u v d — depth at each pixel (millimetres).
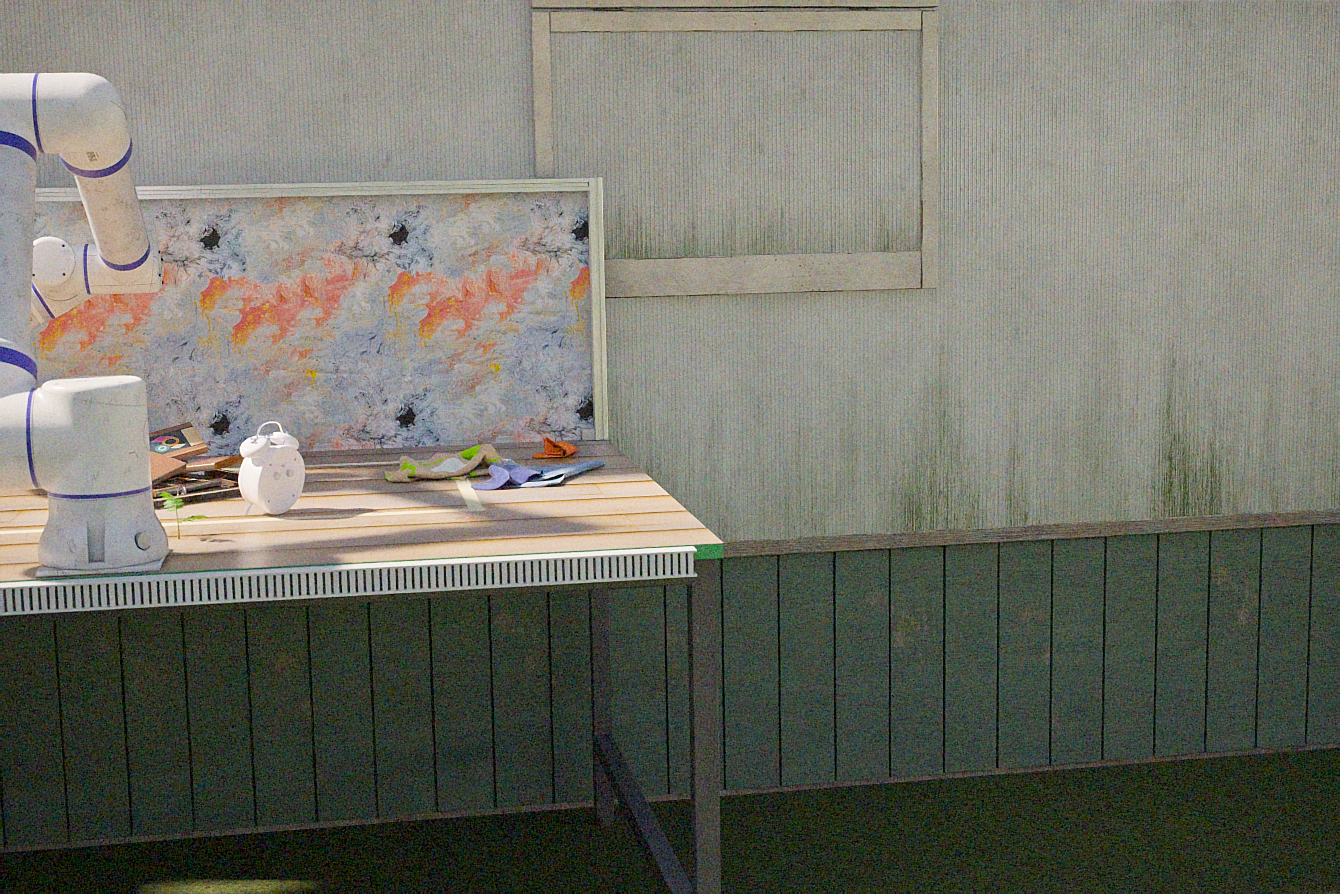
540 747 4479
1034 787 4616
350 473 3865
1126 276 4578
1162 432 4653
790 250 4385
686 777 4557
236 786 4358
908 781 4680
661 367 4397
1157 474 4666
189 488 3643
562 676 4465
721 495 4467
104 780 4300
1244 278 4636
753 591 4523
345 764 4398
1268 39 4560
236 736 4341
